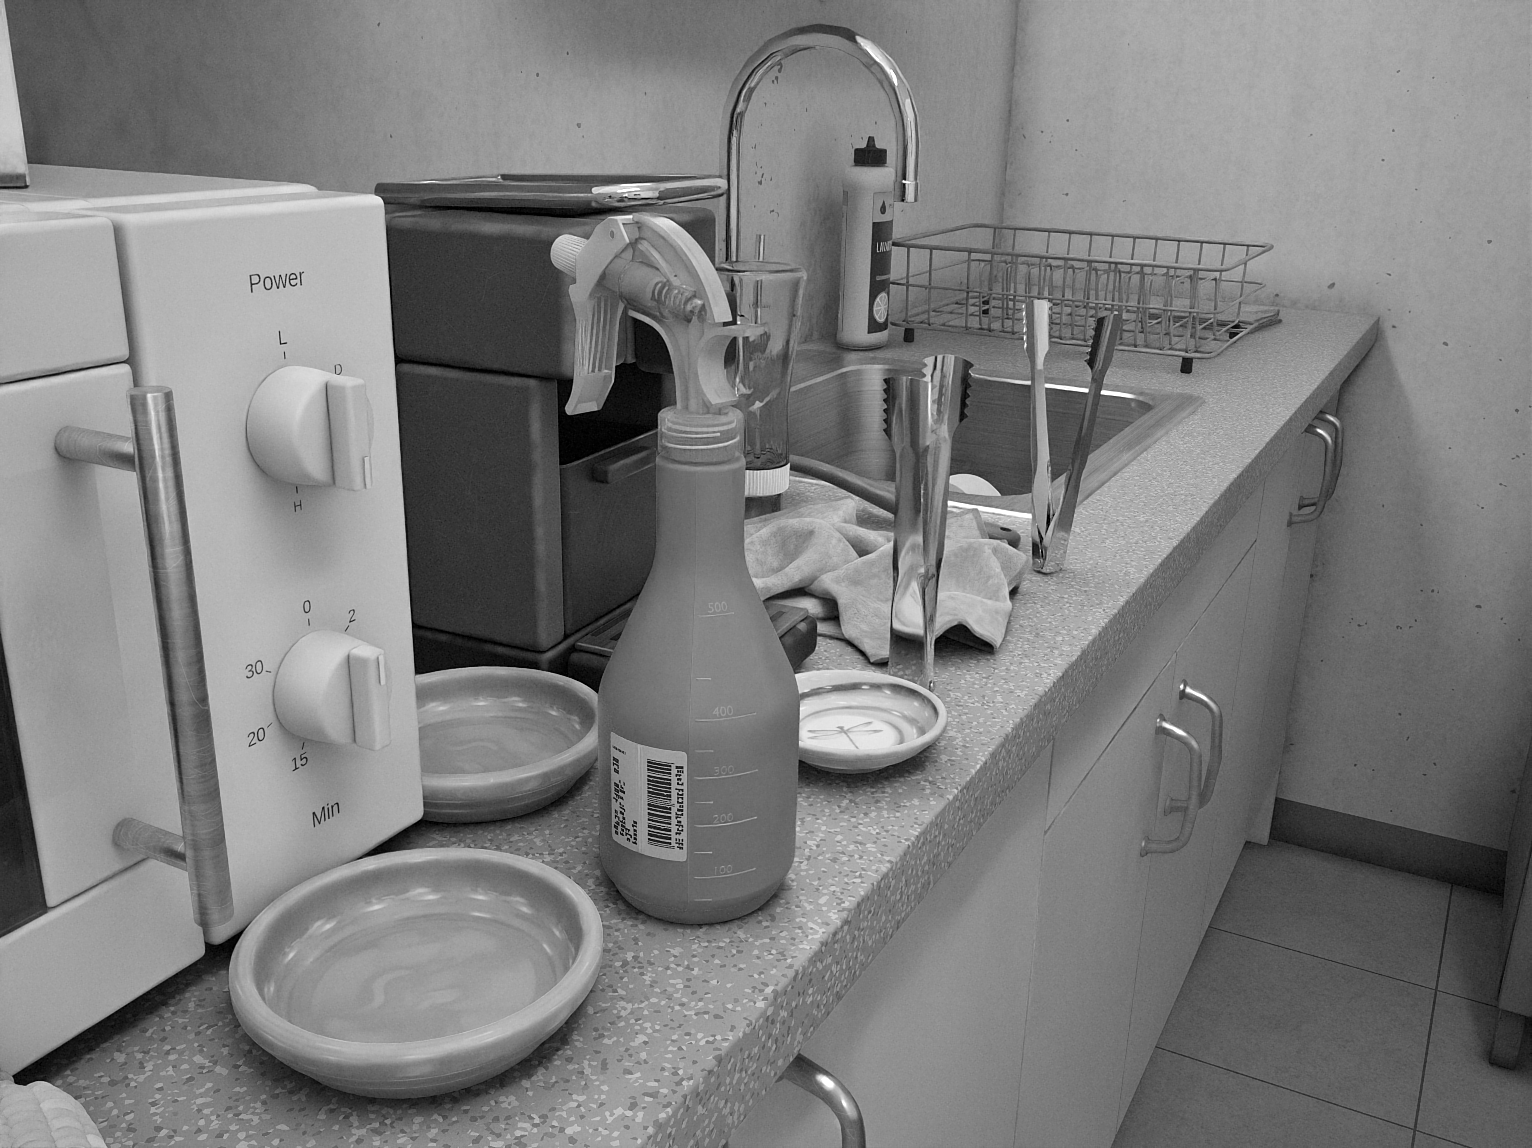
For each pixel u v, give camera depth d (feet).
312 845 1.755
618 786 1.756
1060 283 7.662
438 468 2.320
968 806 2.232
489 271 2.166
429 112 3.690
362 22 3.434
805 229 5.678
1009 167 7.616
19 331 1.295
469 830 2.017
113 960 1.515
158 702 1.508
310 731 1.651
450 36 3.709
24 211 1.388
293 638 1.665
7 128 1.525
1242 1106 5.872
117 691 1.459
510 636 2.358
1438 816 7.507
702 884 1.756
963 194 7.132
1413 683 7.376
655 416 2.606
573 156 4.260
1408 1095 5.960
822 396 5.150
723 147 4.571
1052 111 7.427
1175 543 3.372
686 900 1.763
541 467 2.245
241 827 1.645
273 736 1.664
